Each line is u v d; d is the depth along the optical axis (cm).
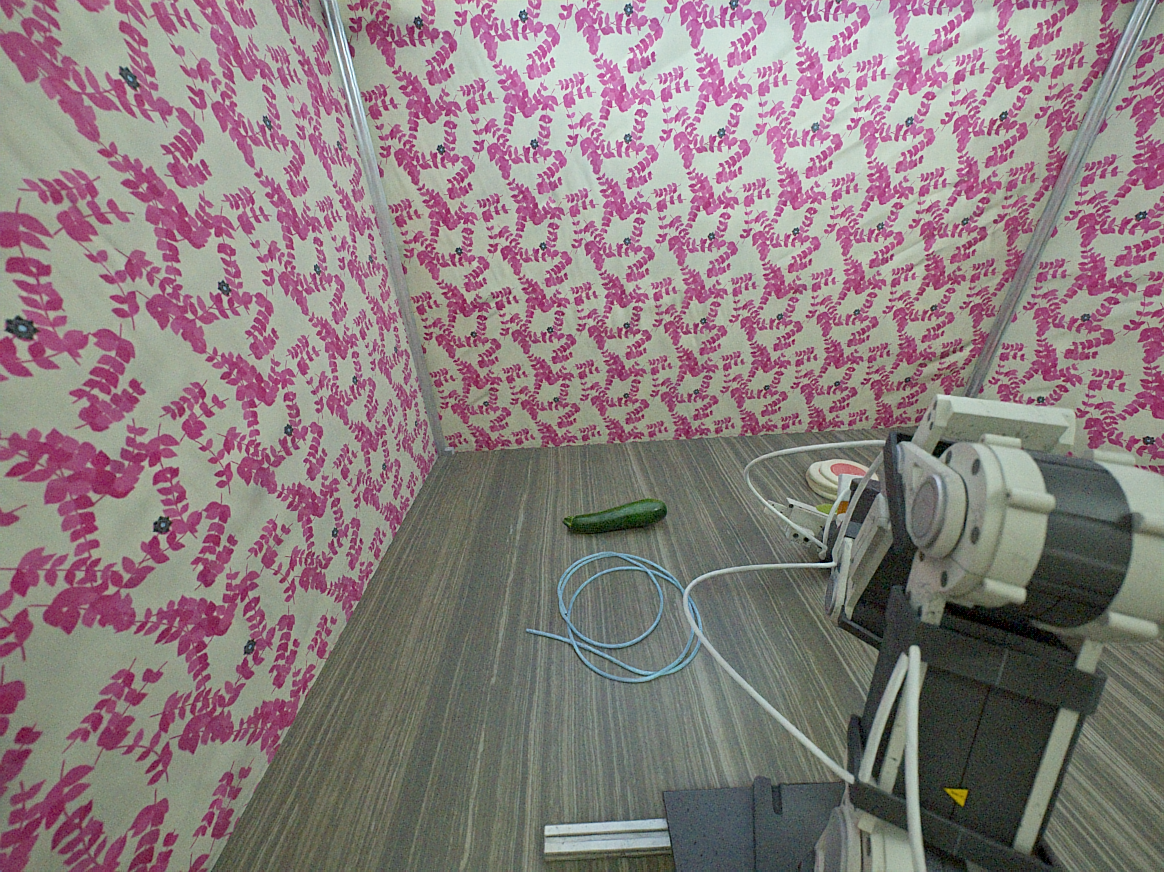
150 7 36.3
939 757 21.5
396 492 78.8
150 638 33.4
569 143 73.7
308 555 52.9
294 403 51.9
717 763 42.7
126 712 31.4
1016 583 17.4
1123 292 71.1
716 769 42.2
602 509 80.9
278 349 49.6
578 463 96.6
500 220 79.4
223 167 43.1
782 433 104.2
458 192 77.0
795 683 49.4
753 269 84.8
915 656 20.8
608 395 97.9
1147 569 15.5
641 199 78.2
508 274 84.2
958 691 21.0
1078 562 16.3
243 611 42.5
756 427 103.2
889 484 27.8
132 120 34.3
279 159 51.7
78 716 28.5
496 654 54.8
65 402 28.7
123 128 33.5
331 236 62.1
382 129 72.1
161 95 36.9
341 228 64.9
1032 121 73.7
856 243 82.9
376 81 68.9
